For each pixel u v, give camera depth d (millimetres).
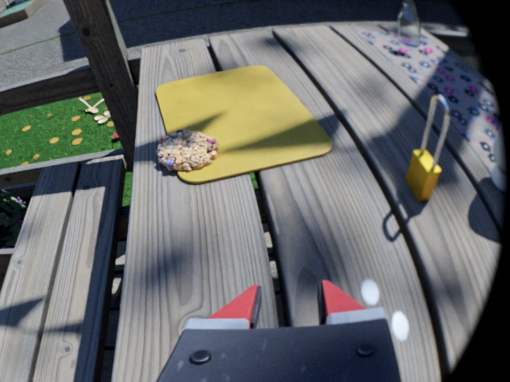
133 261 349
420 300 203
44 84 994
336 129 390
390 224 270
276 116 439
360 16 2242
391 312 211
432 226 243
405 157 316
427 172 244
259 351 91
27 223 890
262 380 78
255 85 508
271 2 2876
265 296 275
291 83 493
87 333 617
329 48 545
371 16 2204
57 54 3145
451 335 161
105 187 903
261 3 2904
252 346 95
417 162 263
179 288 311
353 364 69
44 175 1018
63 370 570
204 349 100
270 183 366
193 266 323
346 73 472
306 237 302
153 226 375
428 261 223
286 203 339
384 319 81
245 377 82
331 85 460
